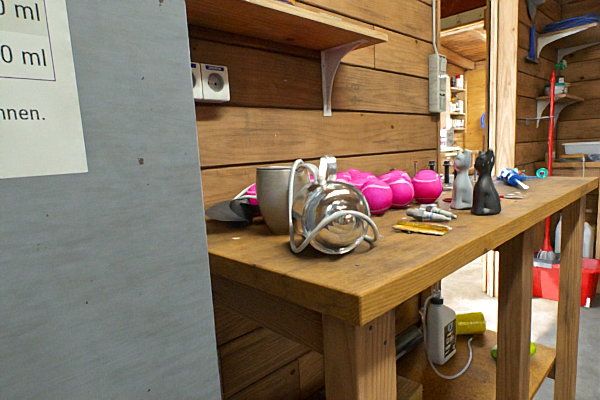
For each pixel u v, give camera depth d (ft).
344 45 3.350
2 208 0.815
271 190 1.869
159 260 1.066
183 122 1.088
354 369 1.284
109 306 0.981
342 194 1.482
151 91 1.019
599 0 8.771
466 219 2.108
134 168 1.002
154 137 1.033
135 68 0.987
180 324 1.124
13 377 0.849
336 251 1.549
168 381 1.109
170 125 1.062
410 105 4.706
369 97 4.111
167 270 1.084
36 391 0.881
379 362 1.367
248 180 3.064
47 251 0.878
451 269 1.547
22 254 0.845
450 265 1.538
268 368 3.347
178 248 1.103
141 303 1.039
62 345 0.912
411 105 4.722
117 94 0.960
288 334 1.582
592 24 7.425
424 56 4.865
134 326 1.029
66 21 0.872
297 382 3.622
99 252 0.956
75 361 0.934
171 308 1.101
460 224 1.990
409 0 4.536
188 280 1.132
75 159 0.903
